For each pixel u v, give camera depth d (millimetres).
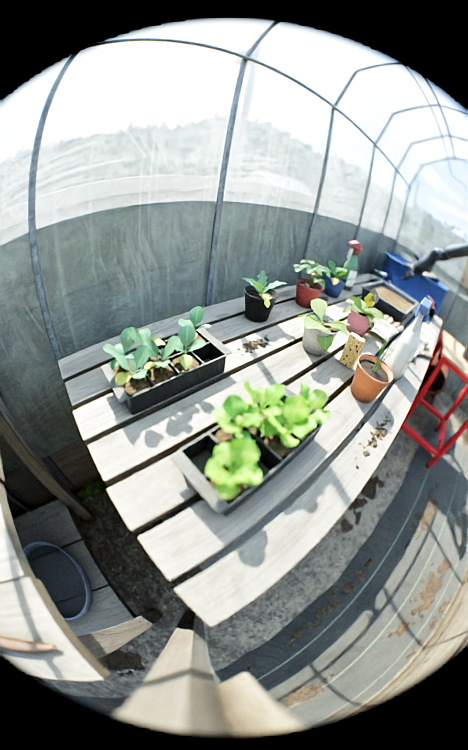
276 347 609
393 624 470
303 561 822
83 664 62
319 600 672
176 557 261
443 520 876
